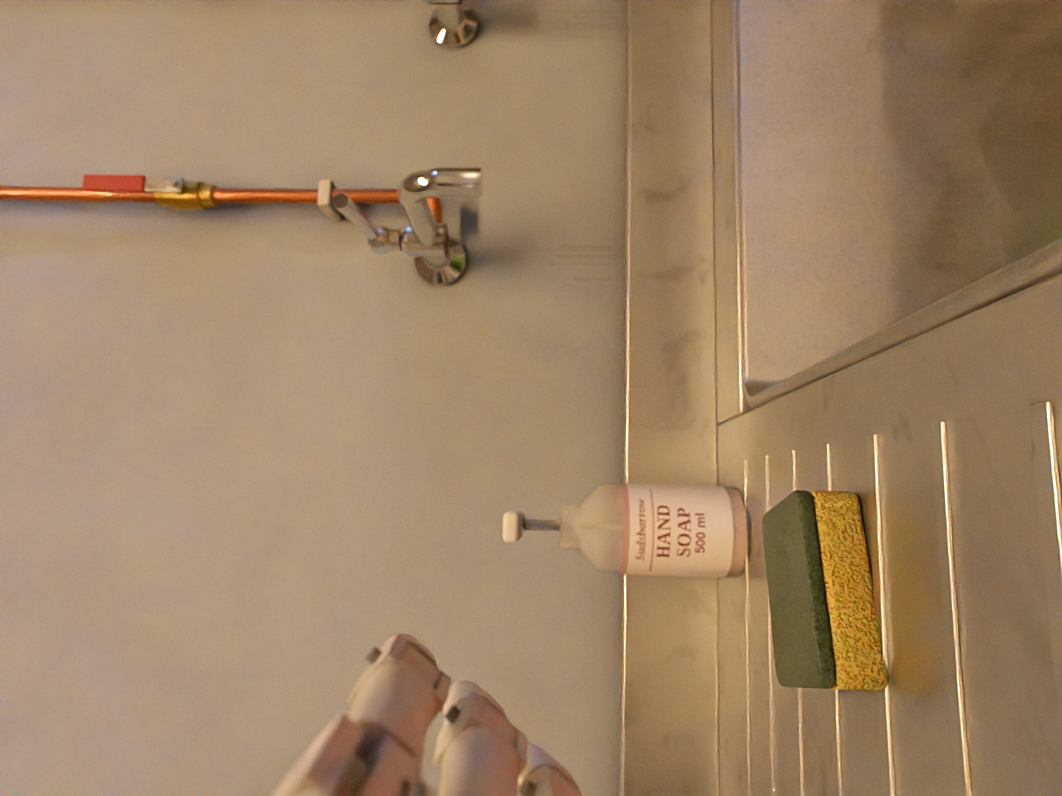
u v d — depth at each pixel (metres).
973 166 0.559
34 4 0.758
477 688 0.146
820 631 0.301
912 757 0.275
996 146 0.561
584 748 0.616
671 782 0.589
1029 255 0.218
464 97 0.715
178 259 0.706
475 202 0.697
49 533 0.671
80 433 0.684
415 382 0.673
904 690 0.282
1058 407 0.199
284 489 0.665
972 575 0.238
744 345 0.550
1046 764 0.203
